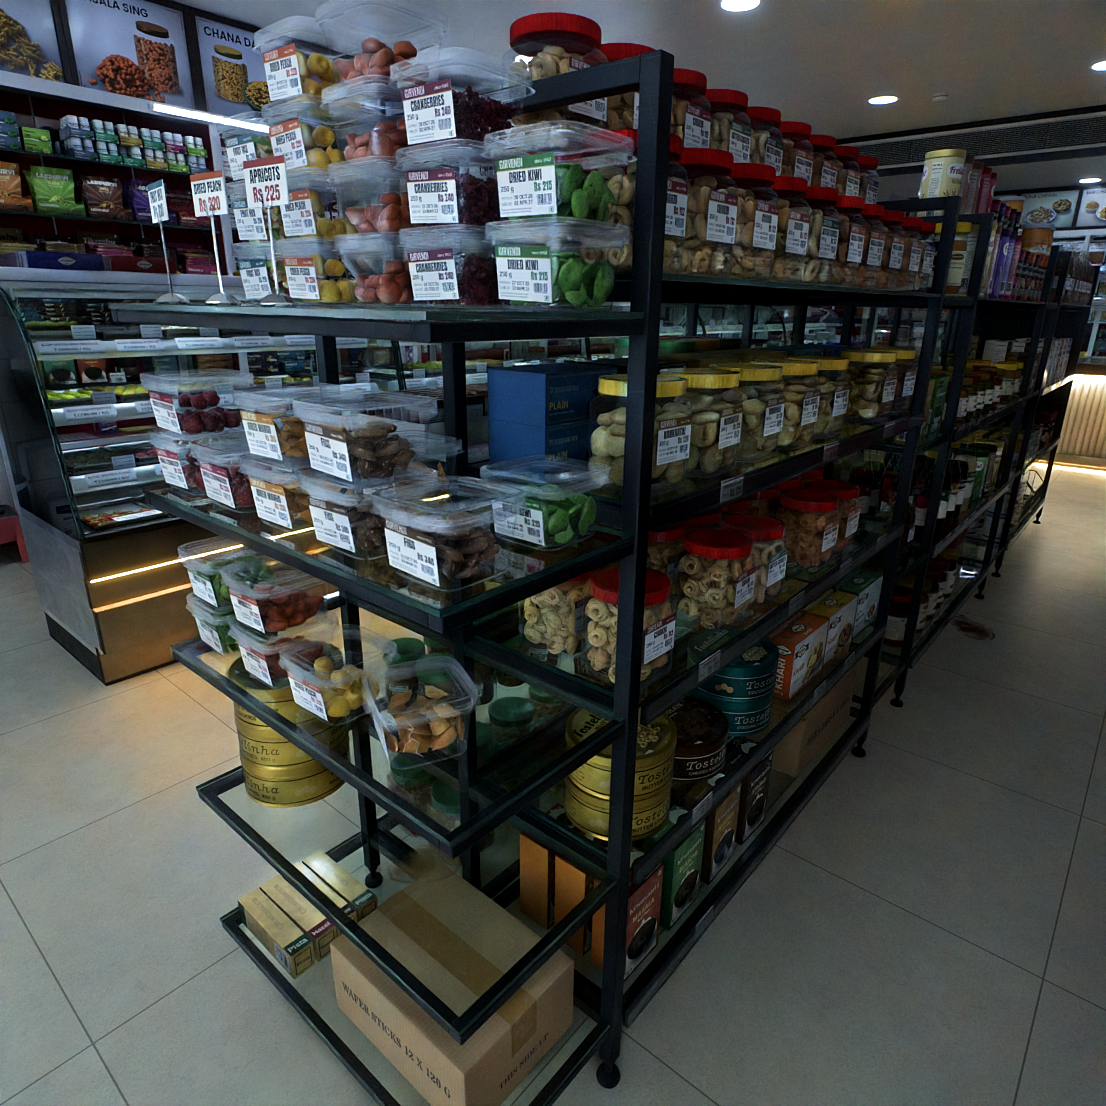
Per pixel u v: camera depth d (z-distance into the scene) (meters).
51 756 1.949
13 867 1.568
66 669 2.405
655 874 1.164
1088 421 5.613
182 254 3.708
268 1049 1.195
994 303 2.816
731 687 1.317
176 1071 1.159
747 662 1.322
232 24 3.848
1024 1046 1.217
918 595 2.131
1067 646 2.675
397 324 0.576
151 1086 1.136
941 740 2.079
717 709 1.300
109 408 2.242
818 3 3.552
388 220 0.833
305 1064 1.172
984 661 2.551
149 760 1.938
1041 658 2.579
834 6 3.584
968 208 2.053
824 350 1.641
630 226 0.776
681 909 1.286
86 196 3.414
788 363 1.160
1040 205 6.845
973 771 1.942
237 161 0.981
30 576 3.201
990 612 2.966
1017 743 2.070
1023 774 1.932
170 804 1.770
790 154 1.285
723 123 1.101
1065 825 1.743
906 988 1.318
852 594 1.693
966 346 1.898
